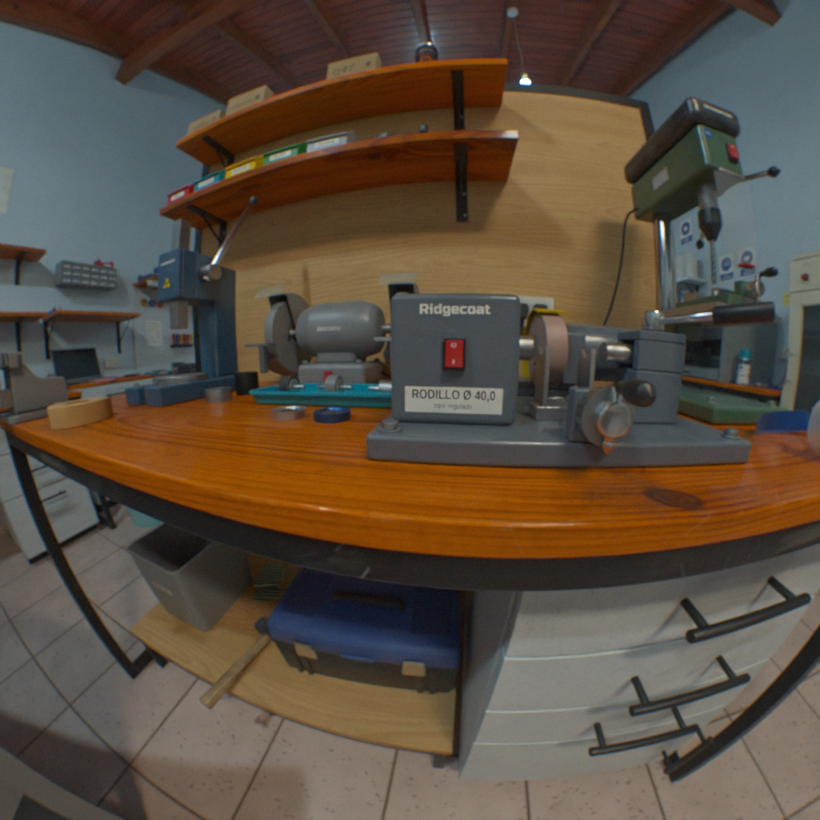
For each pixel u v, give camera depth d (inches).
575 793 10.37
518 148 22.05
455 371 8.20
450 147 18.38
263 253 28.01
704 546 4.44
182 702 15.99
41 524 11.98
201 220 25.82
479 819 9.72
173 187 64.62
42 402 11.14
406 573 5.52
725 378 44.00
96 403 10.59
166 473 6.01
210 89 58.87
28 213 25.58
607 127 19.72
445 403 8.41
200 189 20.66
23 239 26.48
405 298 7.99
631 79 58.20
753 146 31.51
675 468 6.39
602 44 47.37
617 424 5.72
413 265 26.23
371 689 17.62
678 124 9.84
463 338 7.85
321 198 25.89
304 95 18.56
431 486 6.24
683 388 17.60
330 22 43.15
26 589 18.45
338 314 20.58
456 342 7.79
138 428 9.93
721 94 32.55
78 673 13.13
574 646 7.48
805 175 21.86
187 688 17.68
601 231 22.70
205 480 5.90
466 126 22.20
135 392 14.98
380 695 17.13
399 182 23.95
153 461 6.65
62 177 30.17
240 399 17.76
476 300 7.70
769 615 4.50
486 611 13.11
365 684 18.05
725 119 7.81
